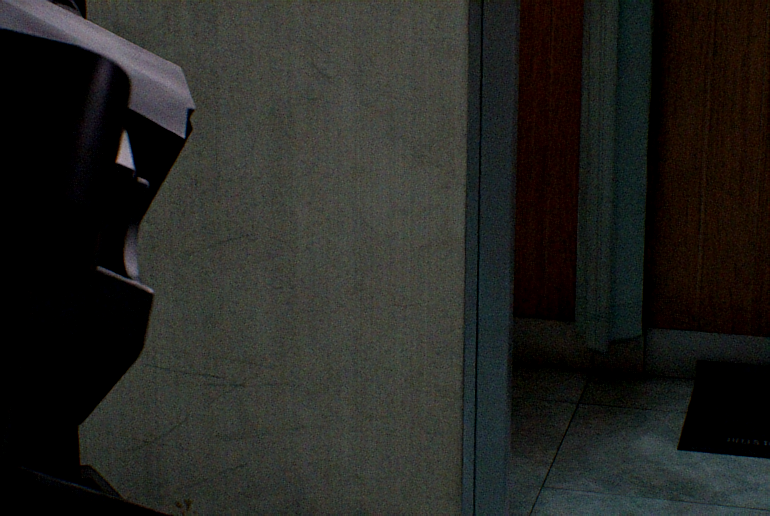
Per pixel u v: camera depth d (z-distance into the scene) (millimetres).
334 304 2242
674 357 3542
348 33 2141
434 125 2148
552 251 3541
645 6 3037
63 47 265
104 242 398
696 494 3021
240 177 2224
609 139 3029
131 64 467
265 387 2296
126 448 2368
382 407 2266
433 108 2142
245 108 2198
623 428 3300
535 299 3577
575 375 3563
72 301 342
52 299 340
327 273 2233
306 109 2180
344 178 2193
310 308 2251
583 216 3172
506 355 2202
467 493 2268
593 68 3021
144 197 401
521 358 3617
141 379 2335
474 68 2114
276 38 2164
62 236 273
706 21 3348
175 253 2274
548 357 3603
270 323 2270
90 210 263
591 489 3038
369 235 2206
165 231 2268
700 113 3398
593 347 3141
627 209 3129
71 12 483
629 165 3107
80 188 262
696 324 3515
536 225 3534
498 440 2235
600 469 3119
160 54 2204
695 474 3101
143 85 450
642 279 3186
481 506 2266
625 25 3035
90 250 277
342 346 2255
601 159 3048
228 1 2165
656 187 3457
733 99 3376
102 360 353
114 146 270
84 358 353
